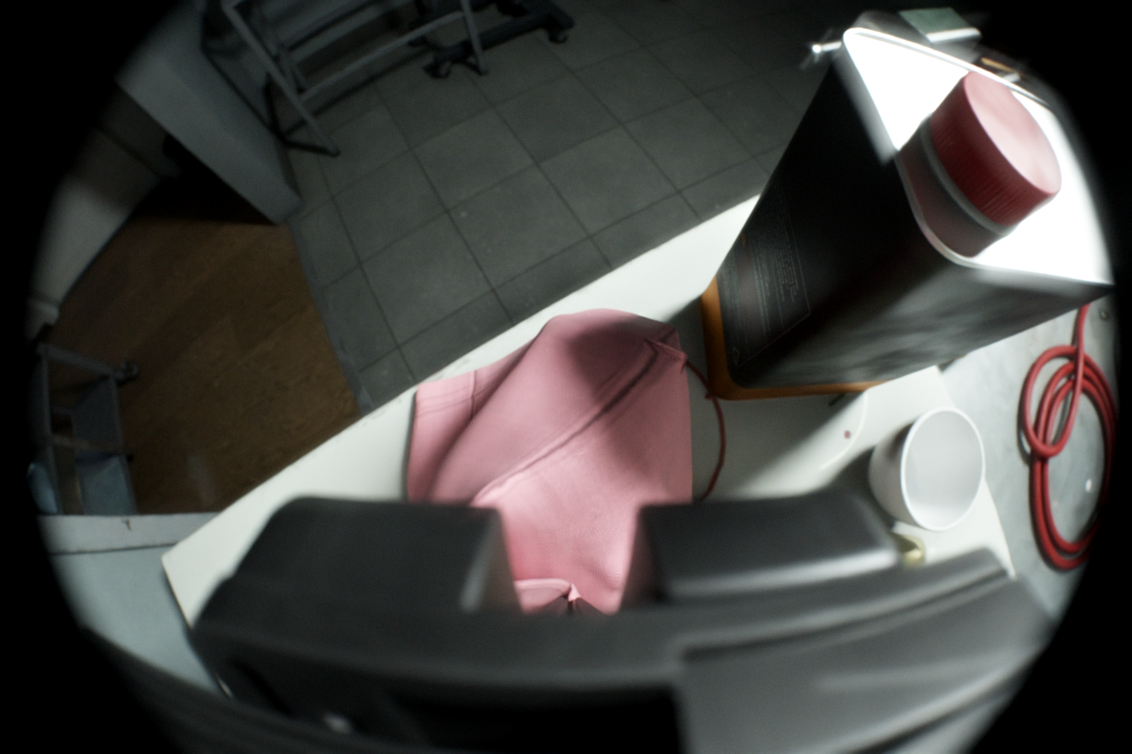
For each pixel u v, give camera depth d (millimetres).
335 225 1385
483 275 1324
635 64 1451
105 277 1452
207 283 1386
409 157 1416
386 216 1378
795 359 158
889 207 80
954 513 191
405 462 260
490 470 133
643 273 273
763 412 255
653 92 1422
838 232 105
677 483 157
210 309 1365
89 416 1185
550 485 125
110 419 1173
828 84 93
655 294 270
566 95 1432
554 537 132
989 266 68
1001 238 71
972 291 84
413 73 1496
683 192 1345
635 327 180
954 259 69
